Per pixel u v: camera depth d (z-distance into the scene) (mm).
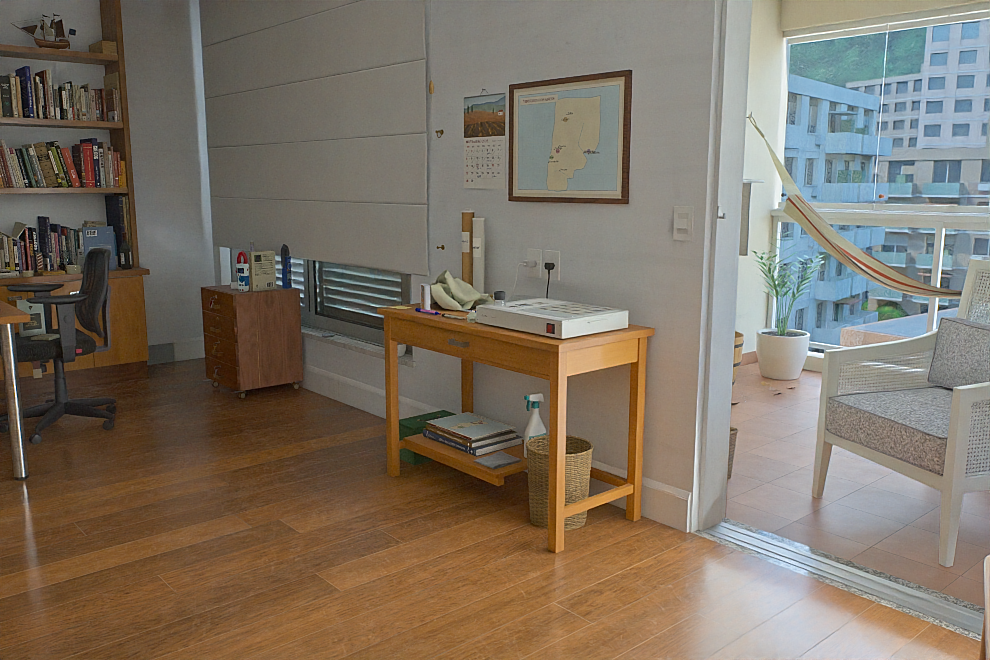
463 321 3266
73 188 5263
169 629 2462
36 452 4062
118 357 5431
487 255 3853
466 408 3952
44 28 5134
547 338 2915
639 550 2992
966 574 2813
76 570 2833
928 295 4693
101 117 5325
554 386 2867
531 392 3731
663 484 3214
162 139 5863
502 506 3396
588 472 3178
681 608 2586
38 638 2412
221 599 2638
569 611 2568
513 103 3590
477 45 3742
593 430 3469
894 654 2336
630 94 3117
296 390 5270
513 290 3745
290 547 3013
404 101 4156
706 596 2661
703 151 2917
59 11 5341
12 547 3010
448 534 3126
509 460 3401
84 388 5314
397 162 4260
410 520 3254
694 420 3076
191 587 2716
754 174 5772
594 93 3245
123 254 5423
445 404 4230
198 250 6135
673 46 2962
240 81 5492
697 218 2967
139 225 5838
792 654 2336
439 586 2725
